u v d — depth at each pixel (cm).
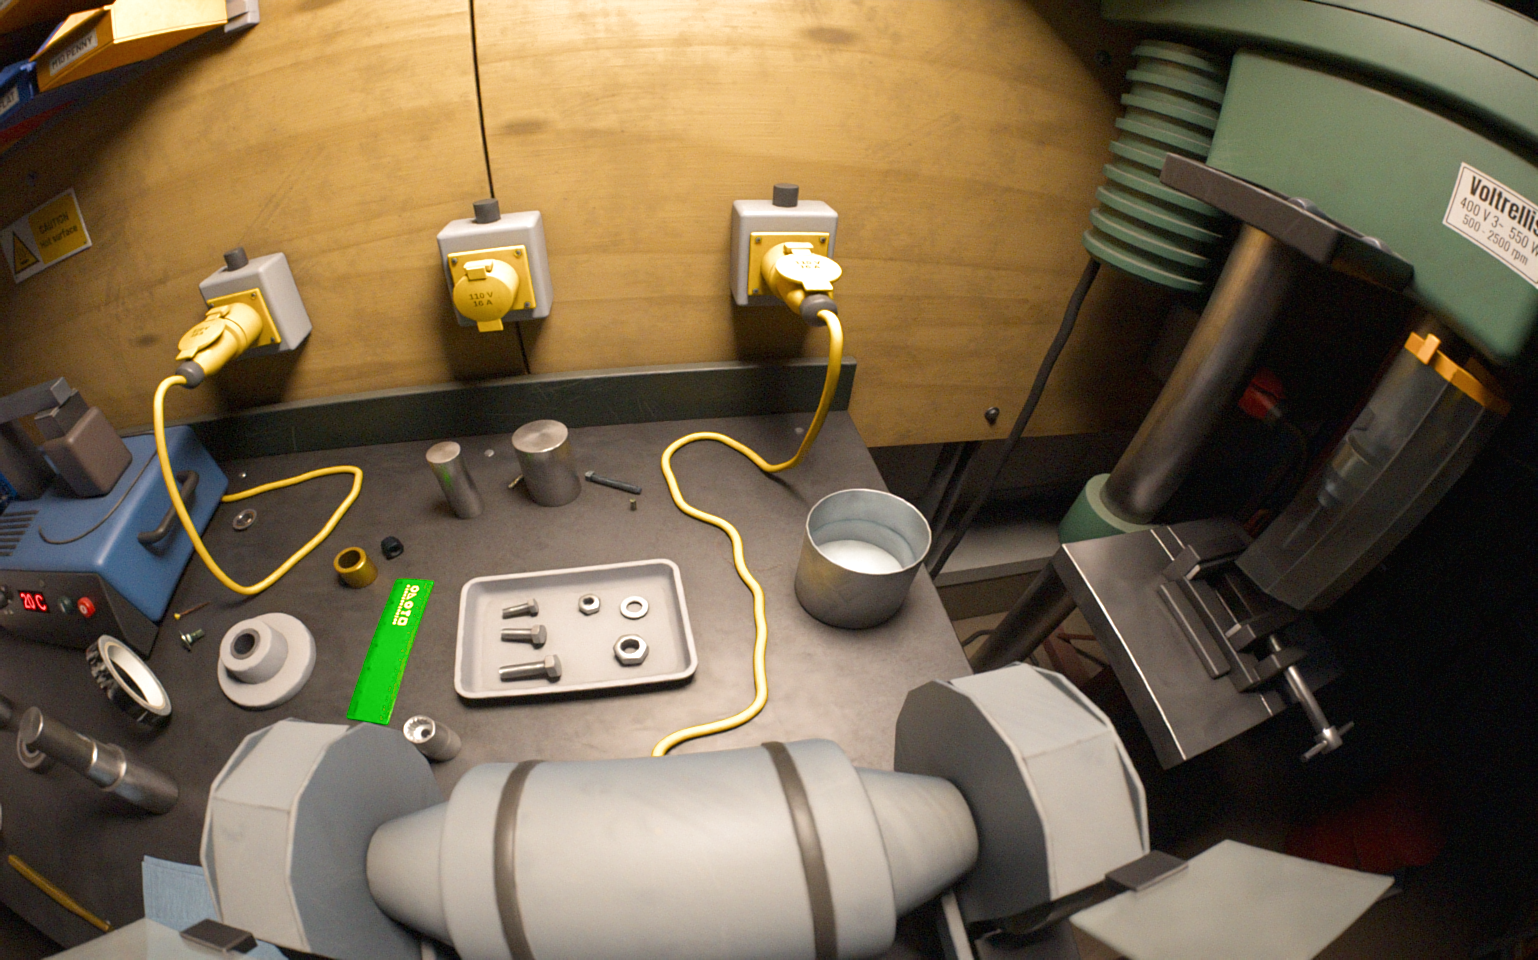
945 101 45.9
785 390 68.1
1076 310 61.7
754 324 63.7
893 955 26.4
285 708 37.2
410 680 41.3
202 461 50.3
